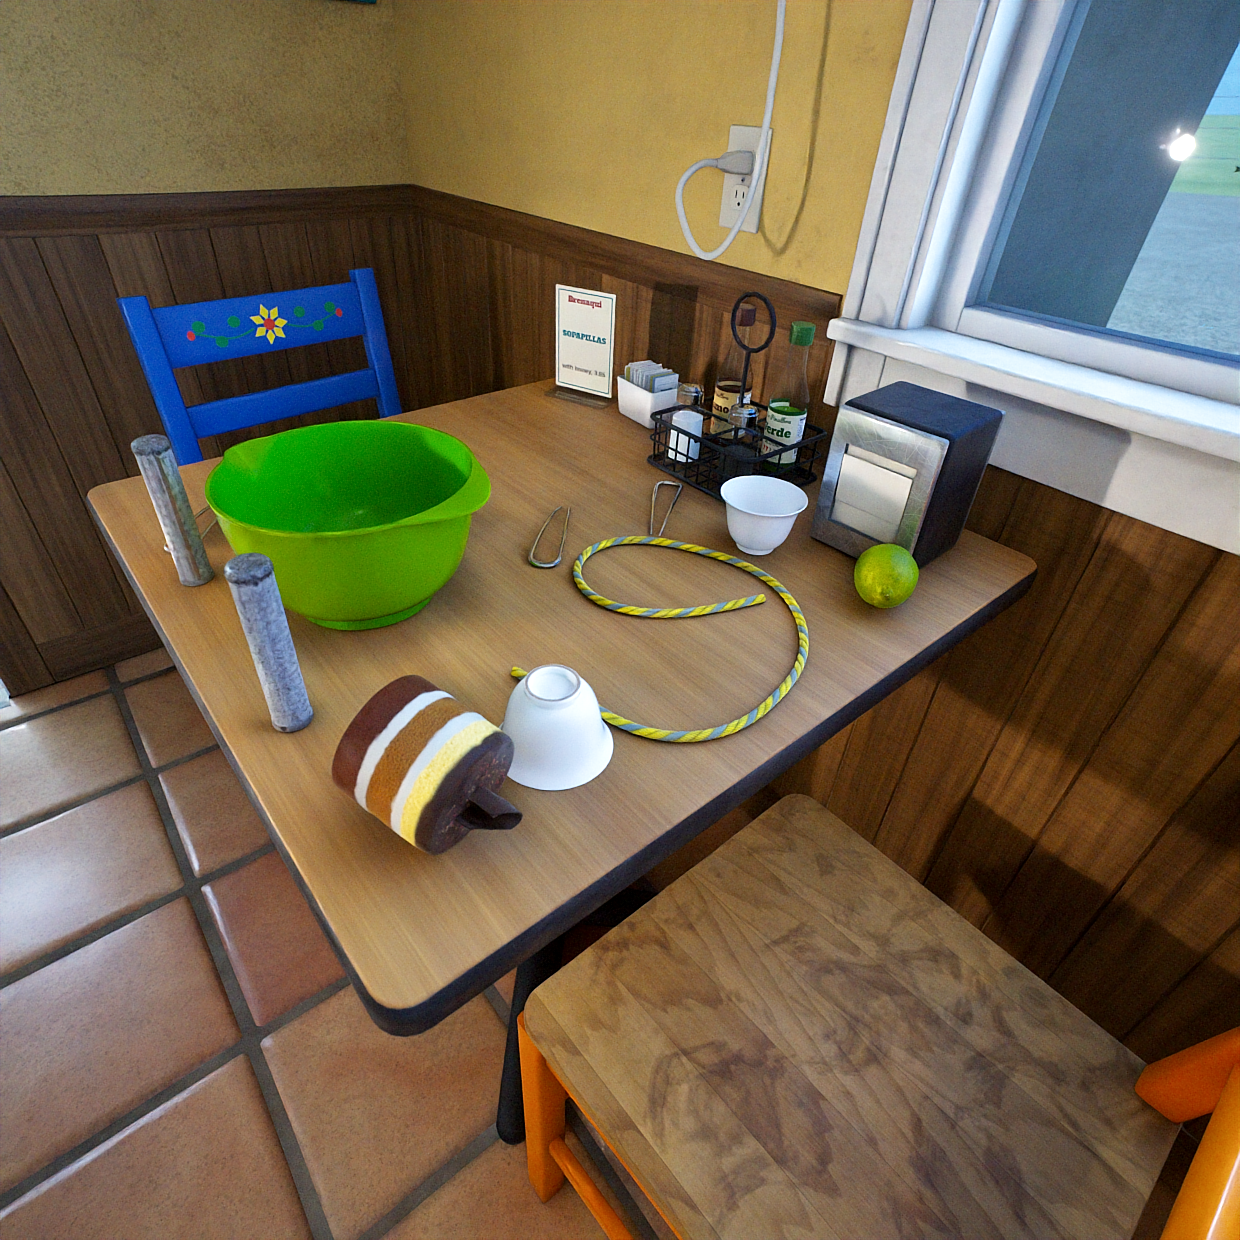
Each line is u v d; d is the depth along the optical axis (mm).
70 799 1411
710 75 942
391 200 1609
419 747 417
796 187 902
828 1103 624
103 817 1379
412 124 1535
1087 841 899
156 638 1763
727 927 750
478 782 439
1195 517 690
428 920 425
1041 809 933
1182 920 843
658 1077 635
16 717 1580
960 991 705
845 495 740
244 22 1324
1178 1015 889
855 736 1144
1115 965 929
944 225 798
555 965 1122
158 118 1314
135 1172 949
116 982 1137
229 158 1402
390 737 420
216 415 1191
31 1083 1027
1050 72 727
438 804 407
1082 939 953
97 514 789
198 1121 994
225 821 1382
